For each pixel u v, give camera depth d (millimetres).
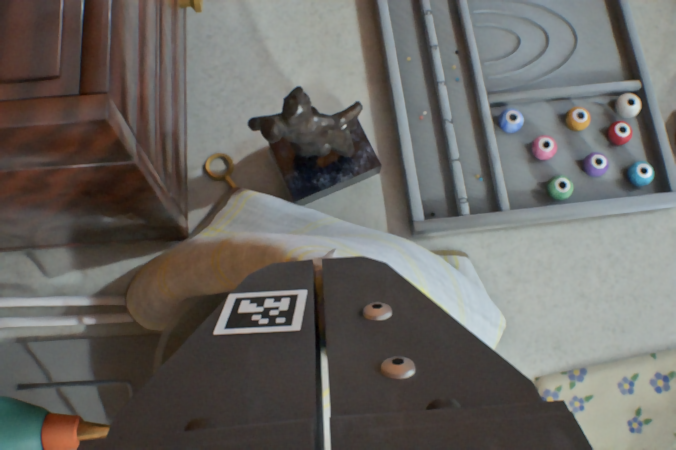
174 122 349
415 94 397
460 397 113
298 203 375
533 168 385
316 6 418
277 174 389
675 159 393
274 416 112
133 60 268
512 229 381
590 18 412
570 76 401
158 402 119
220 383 123
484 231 380
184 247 272
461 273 343
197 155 392
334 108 400
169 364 130
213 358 131
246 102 401
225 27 414
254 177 388
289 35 413
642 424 352
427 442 93
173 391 122
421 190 381
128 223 334
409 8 413
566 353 362
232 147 393
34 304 364
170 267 269
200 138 394
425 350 127
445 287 292
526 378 117
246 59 408
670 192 375
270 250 198
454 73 401
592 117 394
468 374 119
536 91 392
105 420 350
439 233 376
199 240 266
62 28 235
